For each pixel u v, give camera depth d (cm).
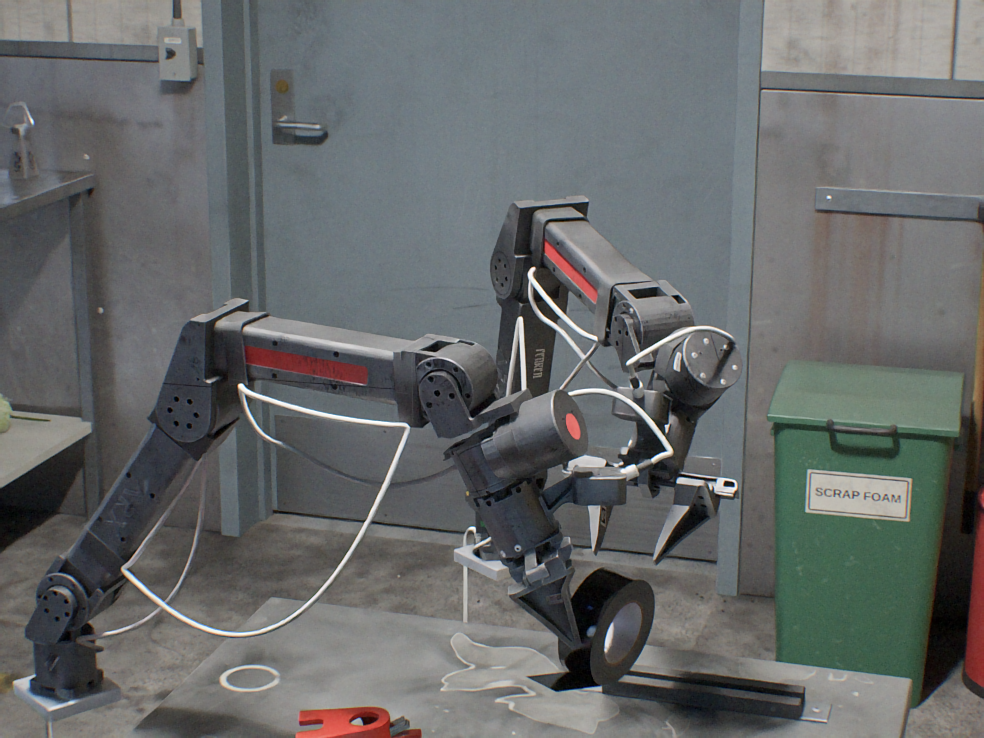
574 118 437.9
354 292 466.0
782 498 376.5
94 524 181.5
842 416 367.9
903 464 367.2
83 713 381.0
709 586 445.2
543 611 166.9
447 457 167.1
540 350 211.6
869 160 404.5
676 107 430.3
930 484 367.1
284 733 184.5
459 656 201.5
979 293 405.3
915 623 377.2
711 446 449.8
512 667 199.0
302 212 464.3
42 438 459.7
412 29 443.5
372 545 469.2
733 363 178.6
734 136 410.6
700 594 440.6
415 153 451.6
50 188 439.5
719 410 446.8
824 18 399.3
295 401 478.9
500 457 163.4
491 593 440.7
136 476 178.3
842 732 185.1
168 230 457.9
